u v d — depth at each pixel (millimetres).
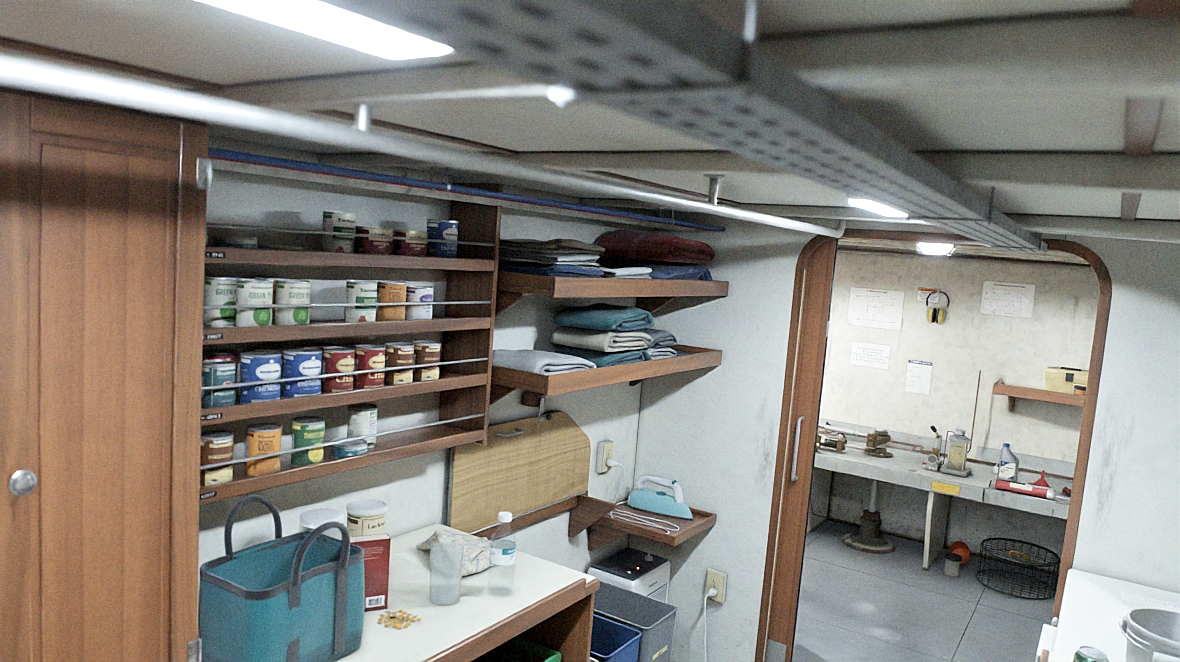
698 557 3379
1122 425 2517
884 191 1063
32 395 1141
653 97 534
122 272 1222
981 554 4814
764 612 3220
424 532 2413
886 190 1048
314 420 1901
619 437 3390
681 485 3409
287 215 1932
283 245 1933
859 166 830
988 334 5026
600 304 2921
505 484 2720
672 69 467
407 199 2247
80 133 1146
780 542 3219
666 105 580
